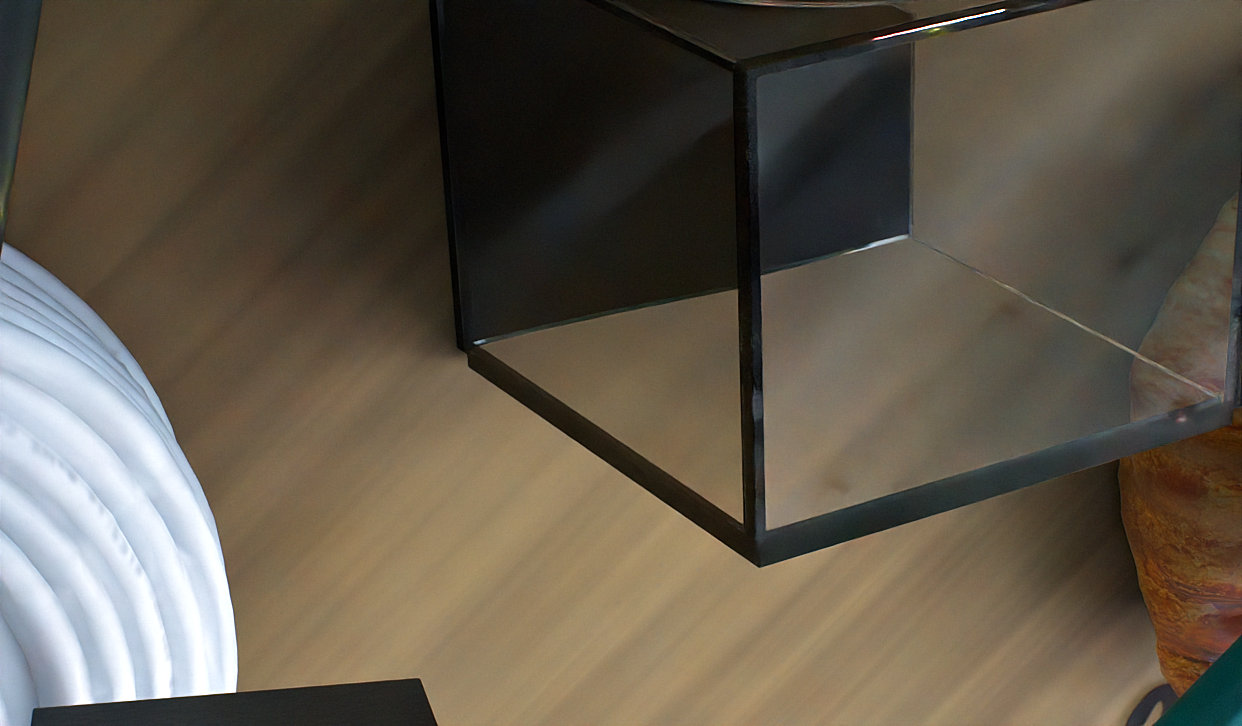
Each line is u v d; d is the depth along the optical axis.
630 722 0.510
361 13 0.423
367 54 0.426
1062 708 0.561
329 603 0.468
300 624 0.467
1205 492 0.512
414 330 0.452
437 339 0.455
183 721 0.095
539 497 0.478
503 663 0.490
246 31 0.415
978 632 0.541
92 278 0.422
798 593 0.515
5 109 0.258
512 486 0.475
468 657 0.486
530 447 0.473
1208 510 0.513
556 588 0.489
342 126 0.430
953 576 0.531
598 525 0.487
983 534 0.530
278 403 0.446
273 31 0.417
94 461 0.368
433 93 0.434
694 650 0.510
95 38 0.405
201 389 0.439
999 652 0.546
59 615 0.374
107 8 0.404
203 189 0.424
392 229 0.442
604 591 0.494
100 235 0.419
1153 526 0.524
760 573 0.509
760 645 0.516
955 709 0.547
